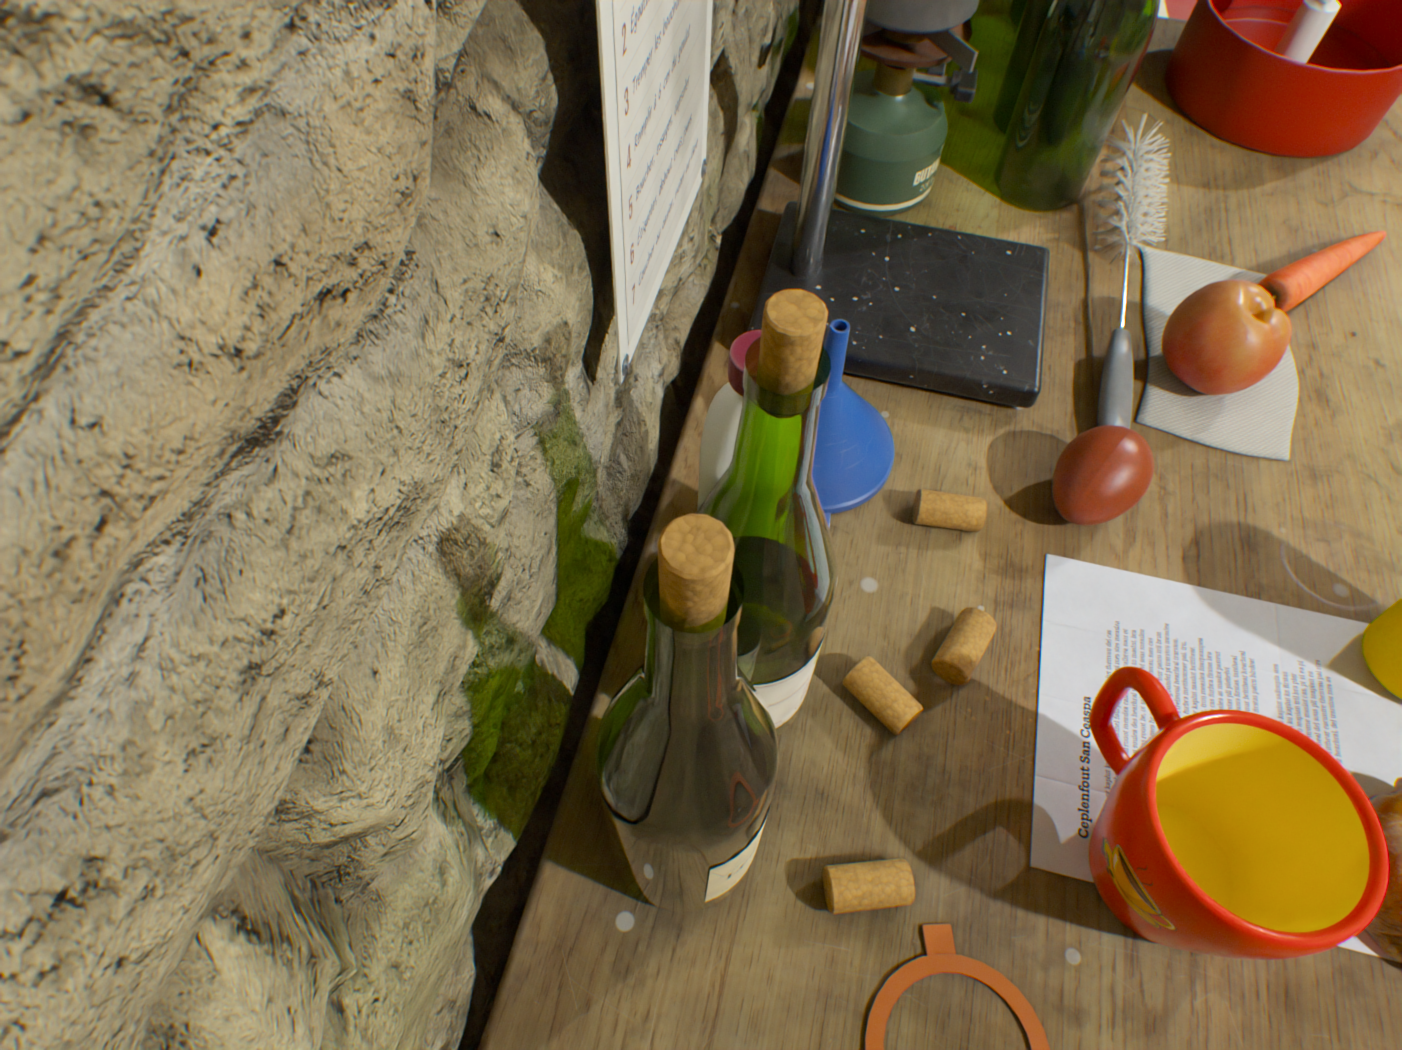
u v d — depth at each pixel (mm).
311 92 204
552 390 390
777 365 313
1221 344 661
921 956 495
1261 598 622
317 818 290
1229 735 469
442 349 281
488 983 525
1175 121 902
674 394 774
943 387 693
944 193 834
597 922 501
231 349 189
